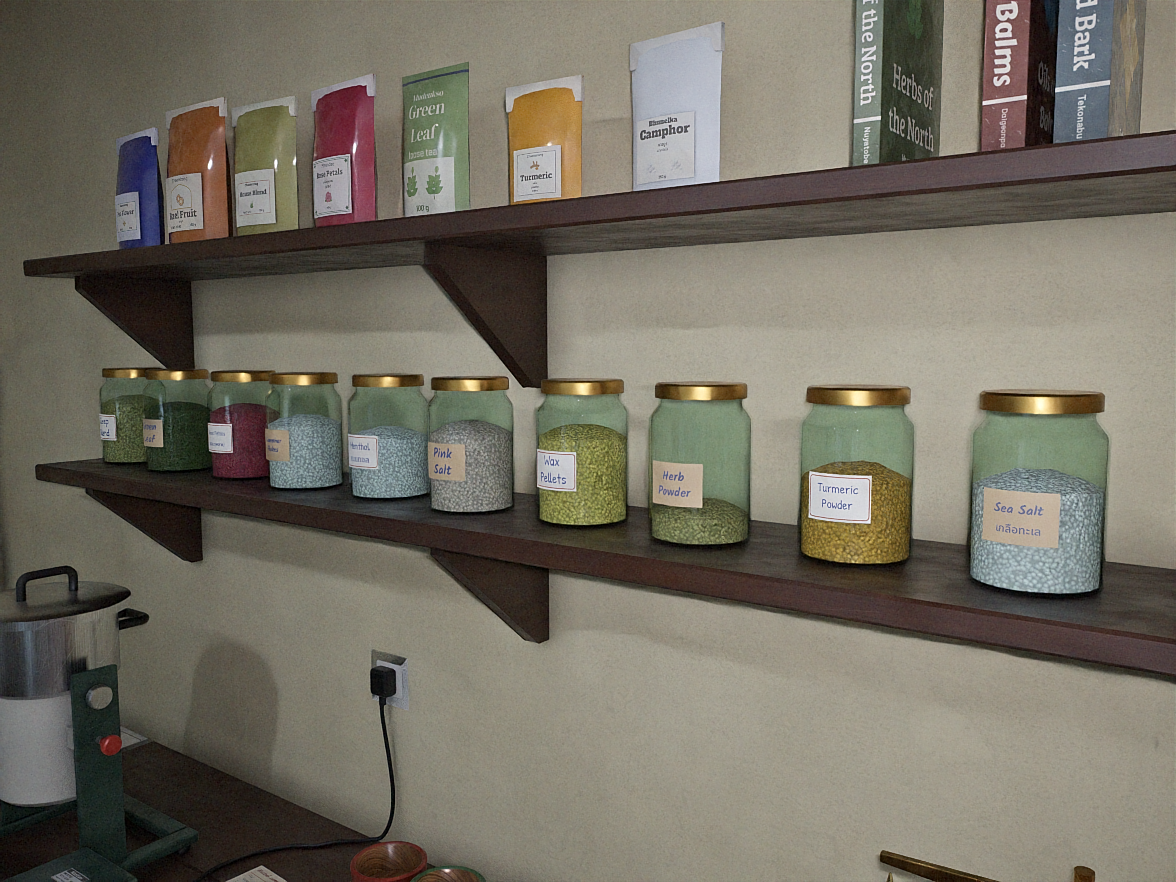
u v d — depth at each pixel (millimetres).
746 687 1067
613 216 847
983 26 869
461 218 953
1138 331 817
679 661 1116
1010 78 684
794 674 1031
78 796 1276
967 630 695
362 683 1456
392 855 1316
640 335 1112
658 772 1147
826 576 788
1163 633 632
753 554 871
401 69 1305
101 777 1297
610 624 1171
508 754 1289
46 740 1291
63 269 1430
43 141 1901
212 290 1604
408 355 1341
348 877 1330
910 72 788
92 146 1793
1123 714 847
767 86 996
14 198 1992
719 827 1102
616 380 999
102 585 1405
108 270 1393
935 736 947
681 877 1139
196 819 1493
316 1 1395
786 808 1050
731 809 1091
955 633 700
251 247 1157
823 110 963
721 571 813
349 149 1207
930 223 864
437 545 1010
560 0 1141
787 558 854
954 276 902
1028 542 714
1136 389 821
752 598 796
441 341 1301
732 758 1085
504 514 1077
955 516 919
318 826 1470
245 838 1435
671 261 1080
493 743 1304
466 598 1312
